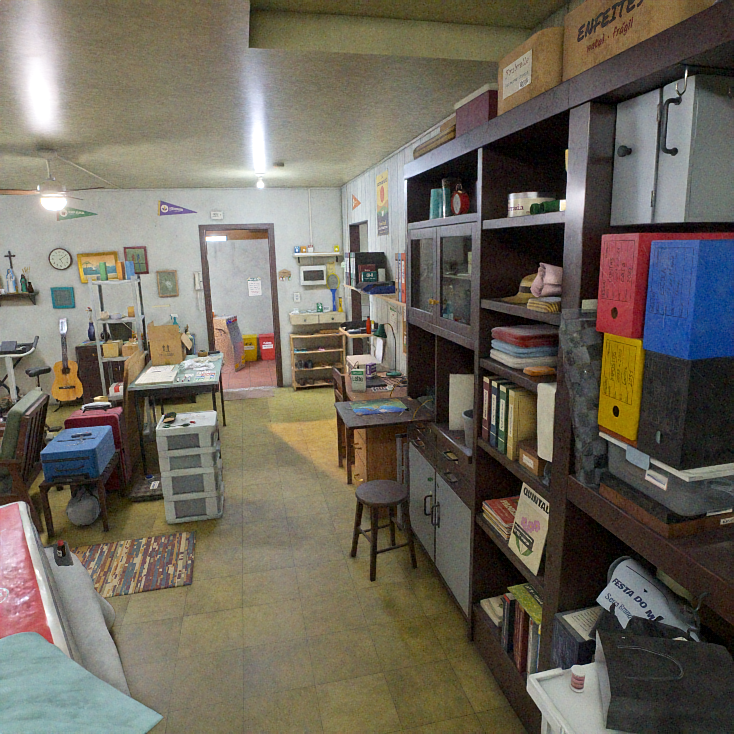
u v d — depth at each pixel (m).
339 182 6.315
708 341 1.112
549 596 1.722
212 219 6.510
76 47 1.953
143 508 3.818
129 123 3.147
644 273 1.243
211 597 2.809
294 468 4.472
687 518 1.216
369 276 4.730
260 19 2.024
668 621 1.367
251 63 2.209
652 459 1.241
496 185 2.011
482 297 2.094
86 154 4.051
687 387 1.114
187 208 6.420
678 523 1.209
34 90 2.436
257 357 9.184
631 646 0.954
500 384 2.041
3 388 6.372
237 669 2.311
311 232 6.798
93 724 1.118
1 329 6.233
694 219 1.197
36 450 3.963
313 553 3.206
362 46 2.126
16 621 1.597
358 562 3.102
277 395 6.743
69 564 2.310
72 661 1.330
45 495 3.368
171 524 3.584
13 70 2.158
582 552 1.650
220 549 3.270
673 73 1.129
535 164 2.028
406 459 3.307
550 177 2.053
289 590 2.857
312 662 2.344
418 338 3.089
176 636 2.520
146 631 2.556
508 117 1.752
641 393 1.272
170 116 3.025
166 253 6.473
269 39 2.046
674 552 1.176
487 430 2.153
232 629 2.564
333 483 4.167
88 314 6.418
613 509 1.379
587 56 1.376
